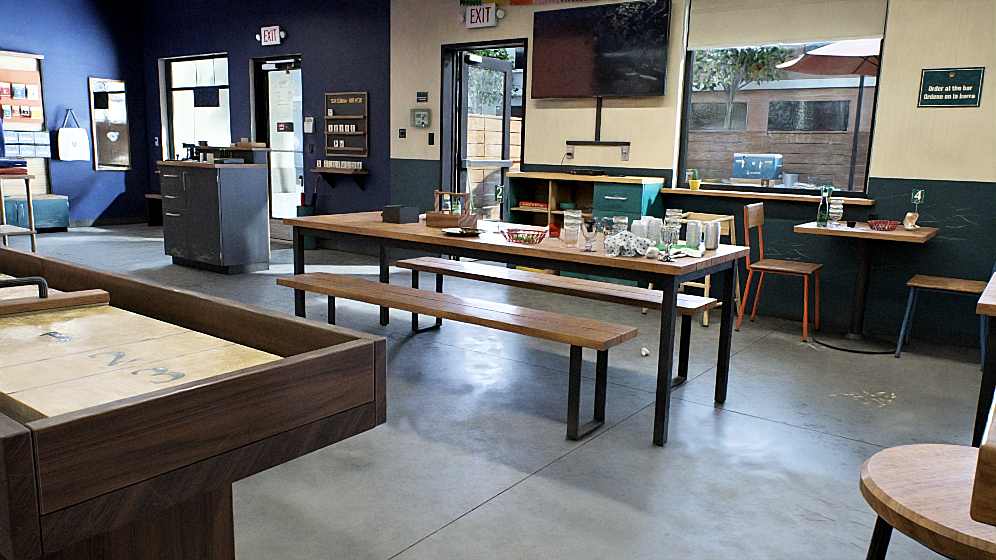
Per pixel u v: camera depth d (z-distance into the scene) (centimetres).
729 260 320.7
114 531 141.9
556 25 607.7
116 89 989.3
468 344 444.5
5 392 112.8
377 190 772.7
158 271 663.8
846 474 275.8
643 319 523.9
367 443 292.6
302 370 119.1
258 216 670.2
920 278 447.9
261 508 238.3
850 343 459.0
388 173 759.9
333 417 125.8
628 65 574.1
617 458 284.7
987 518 31.3
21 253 219.9
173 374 123.6
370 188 778.6
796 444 303.3
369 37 751.3
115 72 987.7
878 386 383.8
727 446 299.3
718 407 345.3
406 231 368.1
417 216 412.0
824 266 516.3
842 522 239.3
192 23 933.4
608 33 580.7
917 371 412.9
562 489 257.4
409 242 367.6
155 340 144.3
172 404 101.5
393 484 257.7
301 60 818.2
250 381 111.3
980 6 444.0
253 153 657.8
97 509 95.0
